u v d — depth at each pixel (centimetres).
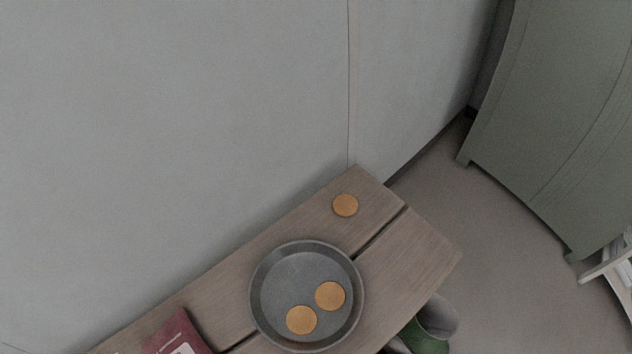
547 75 43.4
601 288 41.4
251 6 21.1
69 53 10.5
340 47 33.8
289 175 46.5
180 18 17.1
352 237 42.1
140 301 36.7
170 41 18.0
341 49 34.2
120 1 11.5
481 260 73.1
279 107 34.0
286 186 48.1
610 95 23.3
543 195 64.1
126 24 13.5
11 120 7.4
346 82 40.2
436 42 52.0
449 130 118.5
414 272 36.5
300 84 33.8
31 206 12.6
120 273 29.3
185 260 40.1
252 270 39.6
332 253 39.3
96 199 20.7
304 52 30.3
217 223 40.4
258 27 23.5
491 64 92.2
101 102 16.1
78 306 23.6
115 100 17.2
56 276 18.2
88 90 14.3
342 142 52.0
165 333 29.3
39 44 7.0
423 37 46.6
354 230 42.9
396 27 38.6
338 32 31.4
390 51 42.3
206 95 25.0
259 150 36.8
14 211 10.1
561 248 65.1
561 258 62.2
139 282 33.8
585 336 32.3
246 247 42.6
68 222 18.2
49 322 17.4
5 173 8.1
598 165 36.2
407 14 37.8
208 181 33.3
